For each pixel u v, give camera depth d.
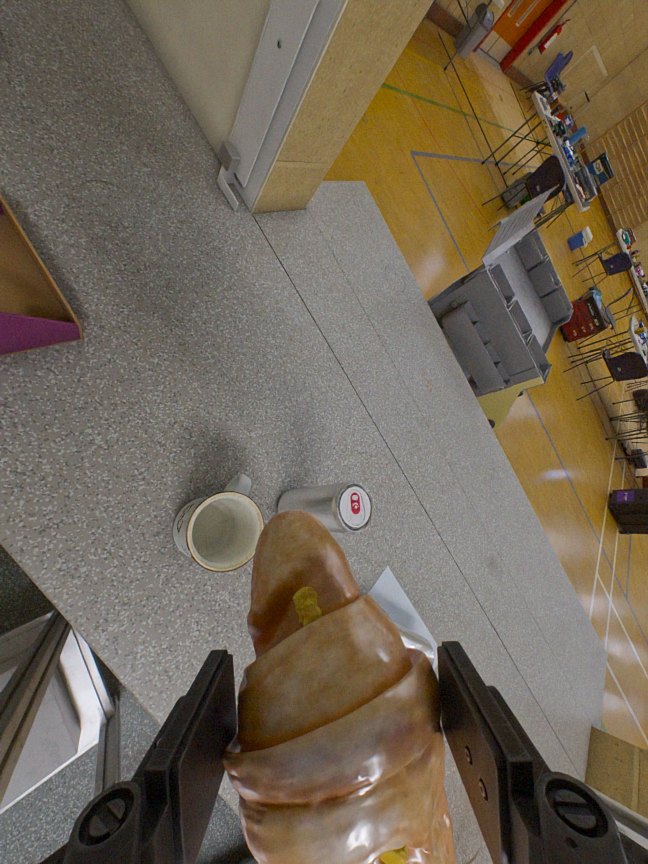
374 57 0.375
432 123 3.462
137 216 0.401
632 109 9.893
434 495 0.635
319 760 0.077
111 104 0.412
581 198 3.789
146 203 0.411
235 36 0.384
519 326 0.863
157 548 0.337
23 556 0.277
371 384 0.595
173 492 0.358
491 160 4.481
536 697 0.696
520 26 5.579
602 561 3.662
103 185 0.384
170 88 0.471
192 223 0.445
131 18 0.457
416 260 2.602
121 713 0.955
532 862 0.058
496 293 0.764
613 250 10.645
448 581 0.605
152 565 0.331
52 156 0.358
